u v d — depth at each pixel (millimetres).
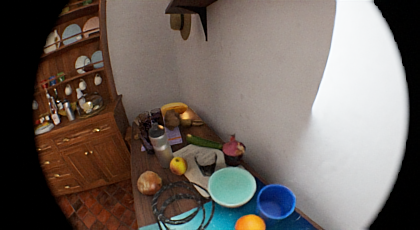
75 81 867
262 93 486
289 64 353
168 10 599
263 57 431
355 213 196
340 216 243
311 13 234
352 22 156
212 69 770
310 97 322
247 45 478
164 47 1348
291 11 278
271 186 333
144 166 519
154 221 302
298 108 367
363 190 188
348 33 176
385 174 136
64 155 643
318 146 326
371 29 124
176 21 859
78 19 636
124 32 1027
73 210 607
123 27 997
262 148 563
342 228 225
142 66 1295
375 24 111
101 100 1122
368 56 154
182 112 931
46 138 495
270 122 487
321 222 311
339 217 246
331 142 286
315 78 294
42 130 471
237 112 664
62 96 799
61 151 618
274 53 387
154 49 1295
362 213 174
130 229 704
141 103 1442
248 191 387
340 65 223
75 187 750
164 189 417
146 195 388
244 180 428
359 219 177
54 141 559
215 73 752
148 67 1338
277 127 461
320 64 269
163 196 396
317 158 333
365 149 194
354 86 204
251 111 569
